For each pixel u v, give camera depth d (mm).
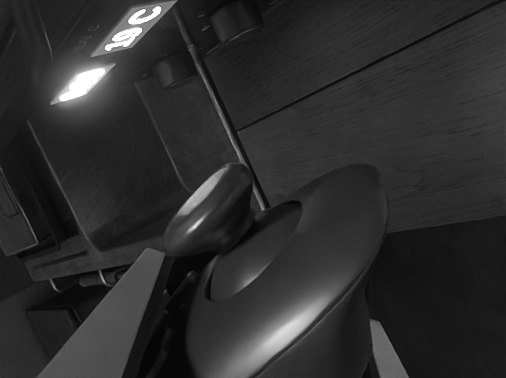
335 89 442
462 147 381
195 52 445
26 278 1902
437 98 379
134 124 1134
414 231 1551
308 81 459
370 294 76
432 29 361
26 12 193
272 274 70
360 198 71
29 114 227
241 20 338
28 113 225
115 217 1072
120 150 1104
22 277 1894
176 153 1148
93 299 1504
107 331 72
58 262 1236
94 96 1090
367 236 64
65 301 1634
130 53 352
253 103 522
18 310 1863
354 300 63
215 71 544
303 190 86
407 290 1666
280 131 511
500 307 1444
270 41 472
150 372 79
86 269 1101
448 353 1650
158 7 283
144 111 1154
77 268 1144
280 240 74
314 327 62
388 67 397
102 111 1095
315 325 62
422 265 1581
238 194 73
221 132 578
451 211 409
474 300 1497
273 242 74
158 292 86
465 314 1540
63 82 348
